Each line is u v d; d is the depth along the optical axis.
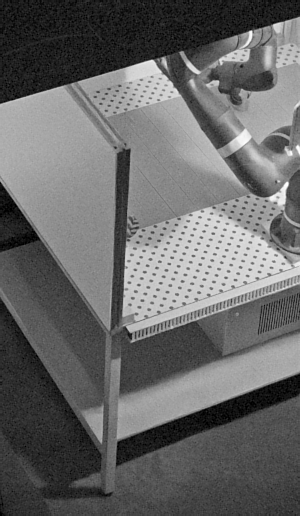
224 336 5.176
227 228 4.863
